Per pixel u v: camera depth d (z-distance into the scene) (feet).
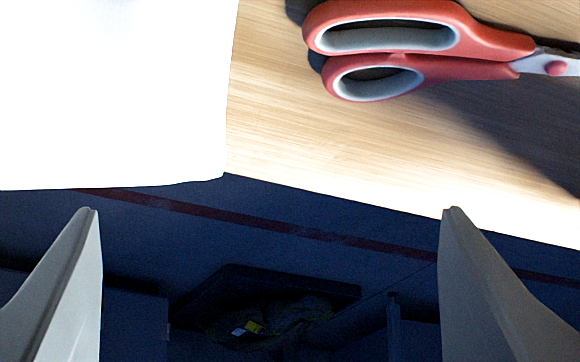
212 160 0.708
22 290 0.385
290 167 1.679
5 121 0.633
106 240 9.361
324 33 1.273
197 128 0.677
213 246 9.528
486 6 1.243
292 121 1.527
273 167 1.678
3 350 0.344
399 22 1.278
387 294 10.938
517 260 10.052
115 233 9.195
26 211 8.691
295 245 9.528
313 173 1.702
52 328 0.370
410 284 10.682
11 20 0.585
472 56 1.293
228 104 1.475
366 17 1.203
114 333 9.791
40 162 0.663
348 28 1.290
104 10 0.596
